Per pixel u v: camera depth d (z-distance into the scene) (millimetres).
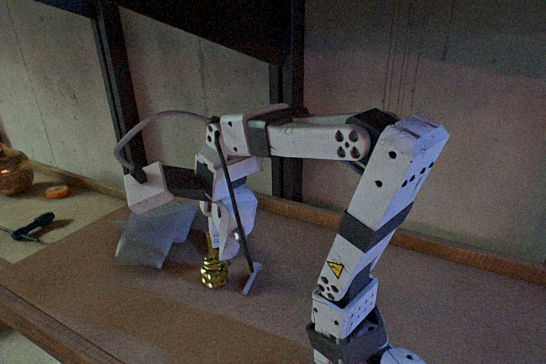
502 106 449
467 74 454
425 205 551
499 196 493
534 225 485
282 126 256
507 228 504
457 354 364
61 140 996
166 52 683
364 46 502
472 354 364
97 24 688
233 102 652
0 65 1001
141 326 404
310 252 523
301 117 279
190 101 702
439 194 533
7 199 863
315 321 296
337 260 255
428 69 474
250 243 546
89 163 971
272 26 488
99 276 482
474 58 443
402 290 449
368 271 290
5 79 1018
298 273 482
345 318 274
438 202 539
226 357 366
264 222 599
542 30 401
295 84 542
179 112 289
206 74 657
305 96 578
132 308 429
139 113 790
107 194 871
